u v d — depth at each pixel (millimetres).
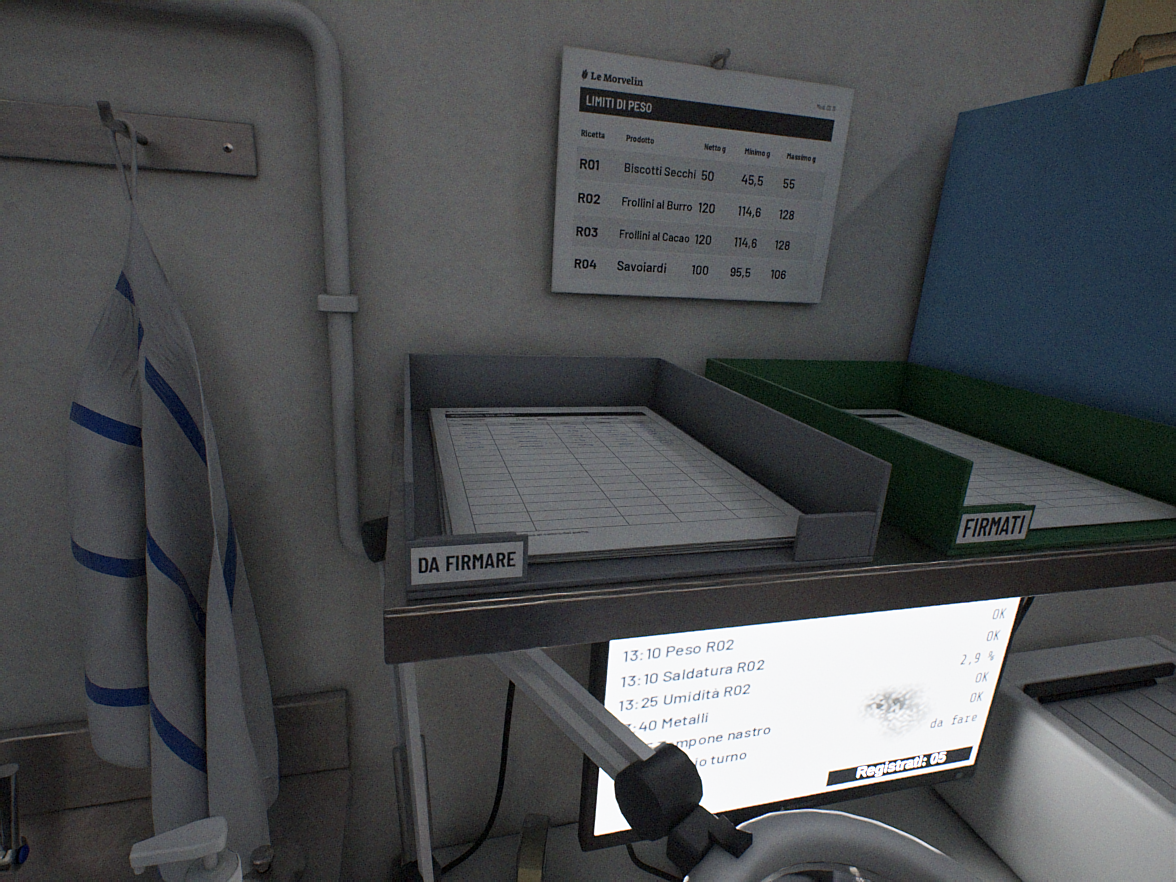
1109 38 683
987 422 619
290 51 510
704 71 585
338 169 522
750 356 696
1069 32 682
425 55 535
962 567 366
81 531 512
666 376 619
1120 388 520
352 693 689
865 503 352
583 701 390
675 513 377
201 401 534
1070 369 558
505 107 562
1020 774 766
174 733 541
